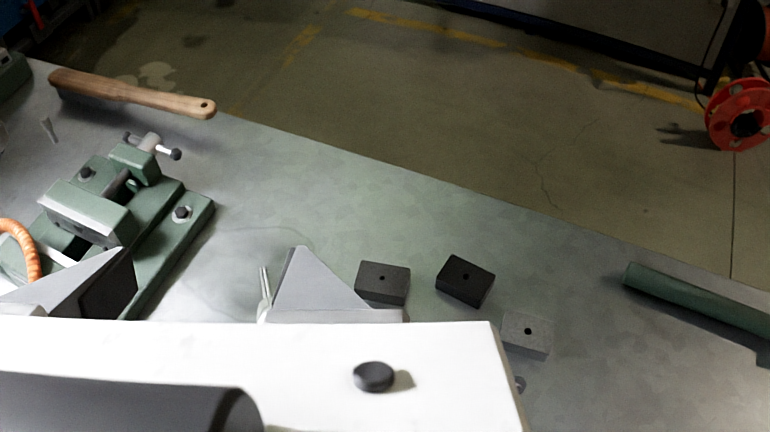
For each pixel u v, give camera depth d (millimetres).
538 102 2004
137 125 646
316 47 2225
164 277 512
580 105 1995
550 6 2084
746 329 454
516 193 1744
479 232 541
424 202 565
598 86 2063
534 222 547
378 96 2030
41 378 58
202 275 517
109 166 567
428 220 551
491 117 1955
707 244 1608
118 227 480
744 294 488
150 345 89
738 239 1616
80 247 523
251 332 93
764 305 480
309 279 137
